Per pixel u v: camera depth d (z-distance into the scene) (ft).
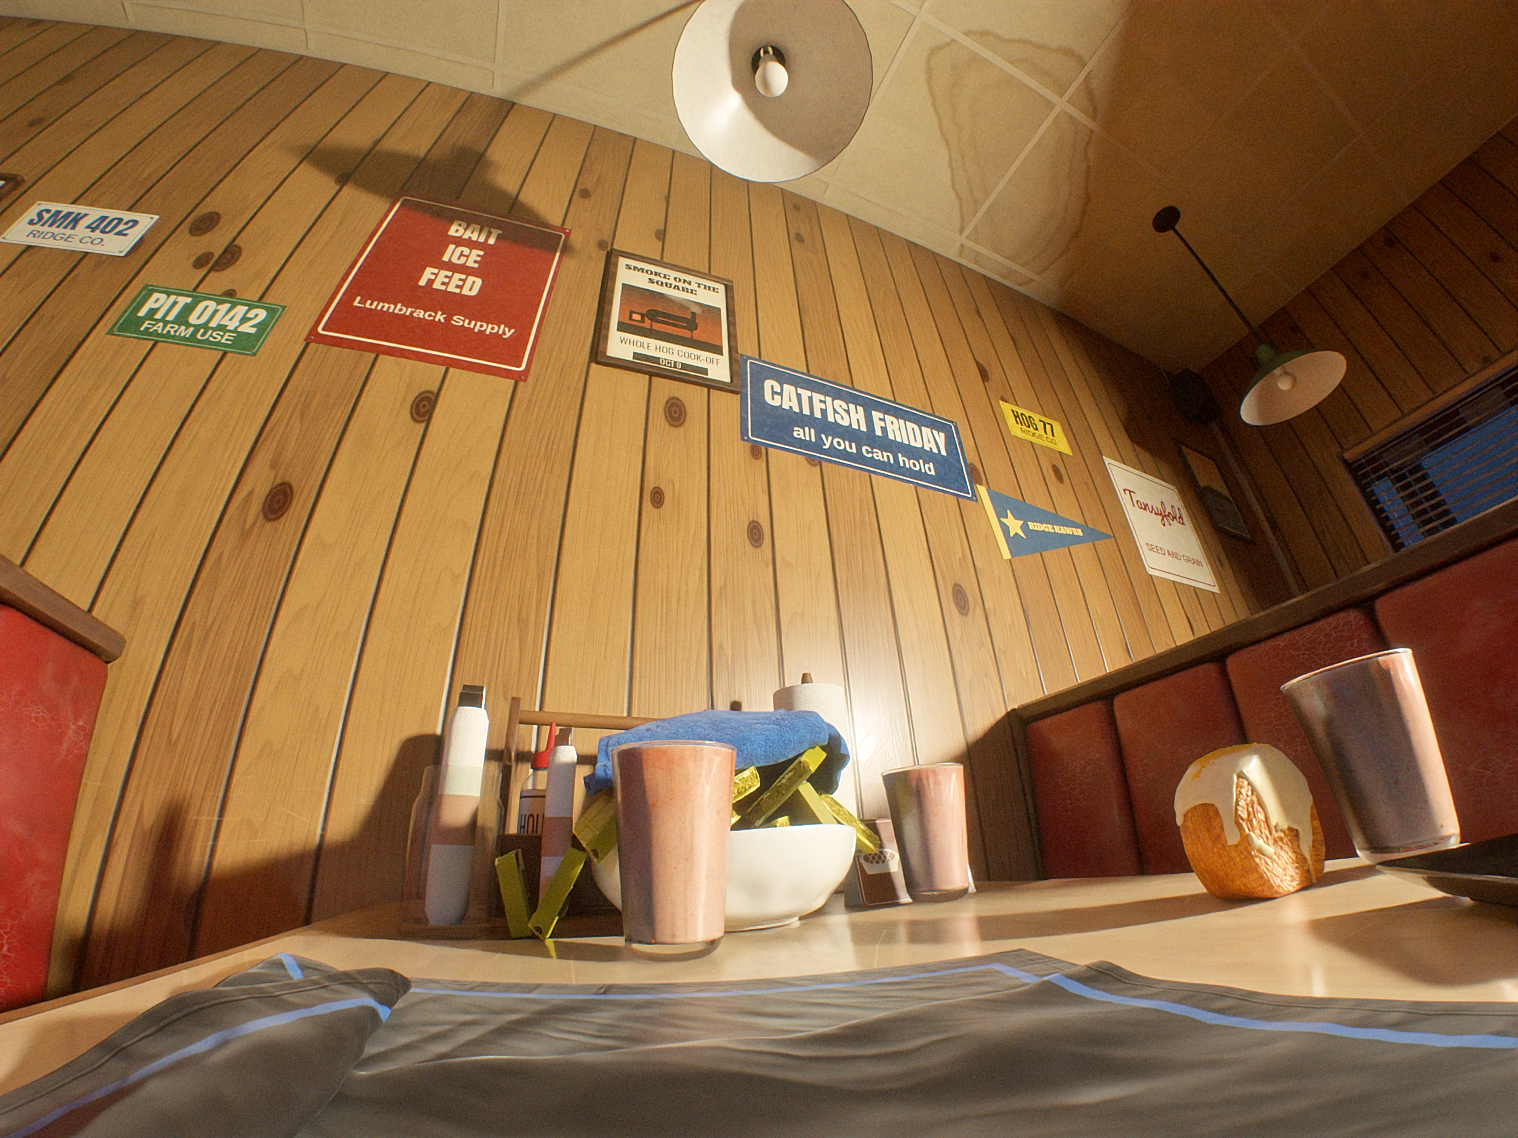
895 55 4.949
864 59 2.689
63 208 2.694
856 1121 0.336
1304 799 0.928
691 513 3.624
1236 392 8.381
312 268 3.310
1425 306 5.690
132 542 2.233
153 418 2.499
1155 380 8.528
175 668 2.122
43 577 1.987
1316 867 0.870
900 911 1.469
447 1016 0.580
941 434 5.110
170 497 2.393
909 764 3.419
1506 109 4.342
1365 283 6.418
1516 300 4.681
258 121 3.706
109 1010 0.423
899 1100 0.358
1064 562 5.016
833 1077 0.394
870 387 5.011
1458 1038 0.247
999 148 5.817
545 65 4.851
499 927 1.451
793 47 2.832
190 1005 0.342
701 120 3.023
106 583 2.113
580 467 3.454
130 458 2.370
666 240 4.884
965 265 7.297
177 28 3.764
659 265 4.598
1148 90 5.066
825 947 1.038
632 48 4.799
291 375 2.941
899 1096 0.363
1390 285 6.097
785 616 3.552
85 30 3.401
